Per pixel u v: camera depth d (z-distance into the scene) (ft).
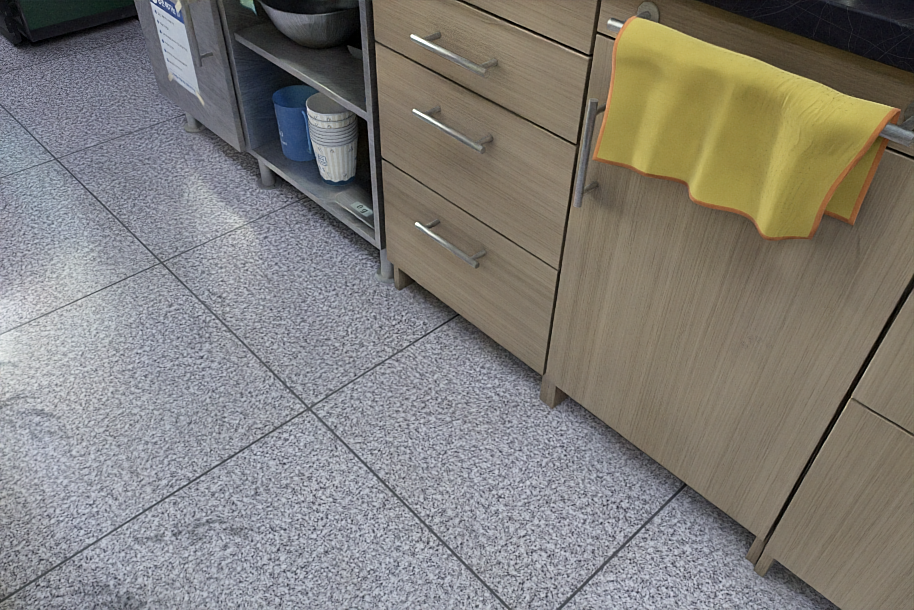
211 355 5.318
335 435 4.829
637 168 3.142
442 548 4.269
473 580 4.134
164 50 6.669
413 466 4.666
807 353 3.238
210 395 5.053
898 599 3.458
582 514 4.443
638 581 4.149
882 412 3.066
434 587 4.102
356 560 4.208
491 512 4.441
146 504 4.447
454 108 4.228
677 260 3.531
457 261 4.921
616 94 3.041
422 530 4.349
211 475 4.598
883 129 2.399
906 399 2.962
